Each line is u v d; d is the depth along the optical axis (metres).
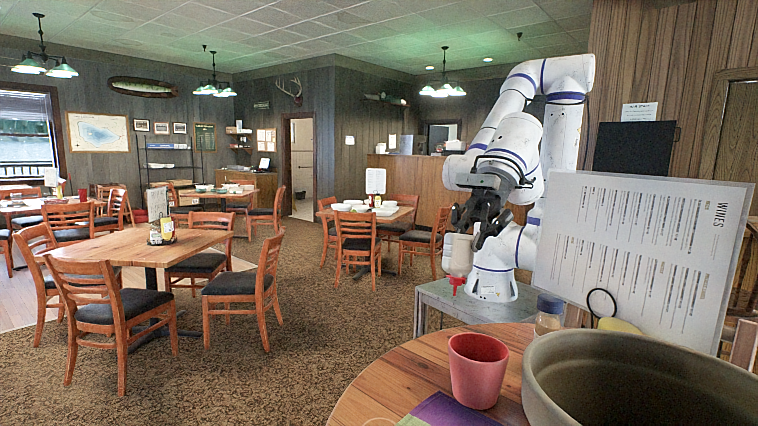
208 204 8.626
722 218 0.457
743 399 0.401
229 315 3.124
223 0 4.242
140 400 2.209
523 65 1.310
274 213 5.738
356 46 6.062
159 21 5.038
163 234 2.725
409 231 4.622
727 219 0.452
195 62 7.556
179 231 3.161
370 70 7.240
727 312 1.858
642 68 3.799
